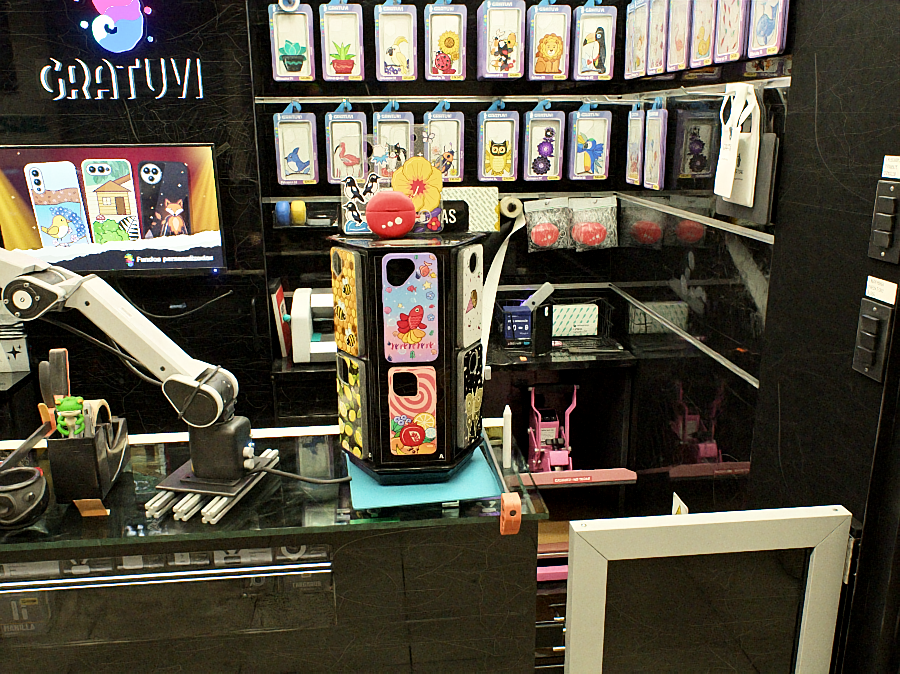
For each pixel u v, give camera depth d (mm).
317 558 1135
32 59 1938
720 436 1708
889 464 1111
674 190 1918
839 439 1268
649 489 2169
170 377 1106
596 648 1175
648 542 1135
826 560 1176
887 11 1116
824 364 1303
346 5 2111
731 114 1453
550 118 2254
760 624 1207
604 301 2407
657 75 2003
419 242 1106
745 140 1484
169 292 2125
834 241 1263
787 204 1401
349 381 1167
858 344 1201
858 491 1222
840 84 1232
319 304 2198
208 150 1946
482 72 2135
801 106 1345
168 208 1985
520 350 2309
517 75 2145
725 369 1672
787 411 1425
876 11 1140
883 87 1130
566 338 2418
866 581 1165
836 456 1278
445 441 1163
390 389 1122
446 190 2284
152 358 1115
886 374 1076
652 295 2094
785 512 1166
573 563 1132
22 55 1933
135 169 1944
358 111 2252
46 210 1956
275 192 2288
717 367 1711
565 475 2116
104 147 1917
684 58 1775
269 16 2106
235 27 1967
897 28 1096
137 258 2022
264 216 2149
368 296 1097
